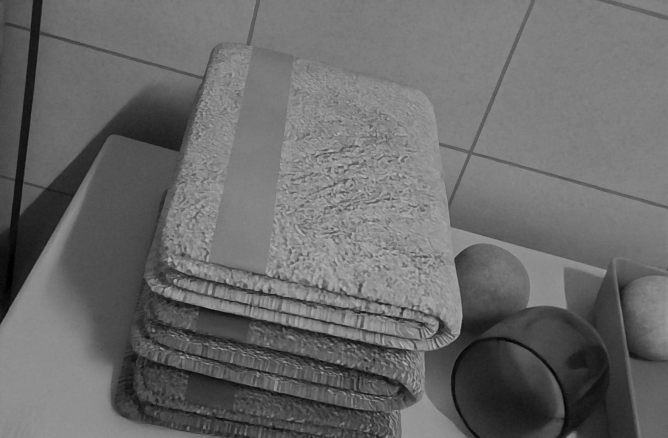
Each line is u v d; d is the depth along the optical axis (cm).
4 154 85.9
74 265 64.5
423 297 47.6
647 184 79.1
